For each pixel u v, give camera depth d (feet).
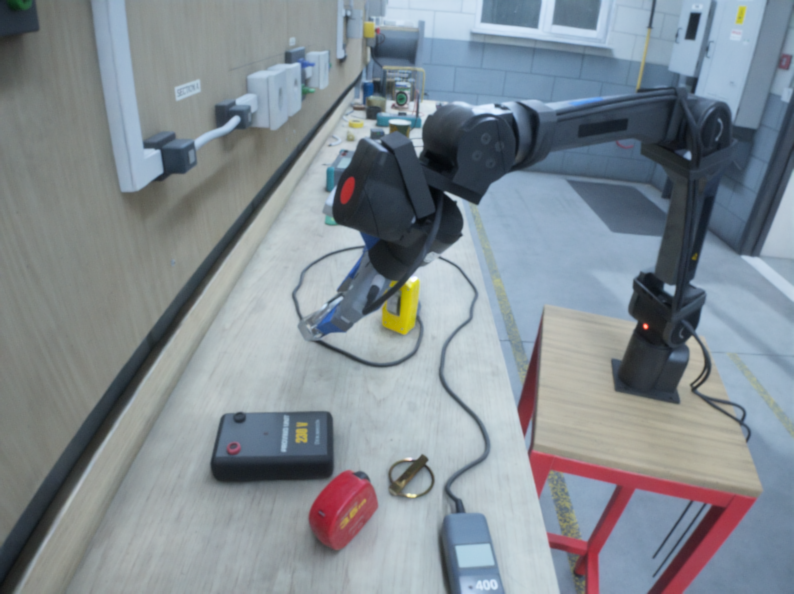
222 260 2.523
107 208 1.272
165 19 1.458
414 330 2.425
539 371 2.455
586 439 2.050
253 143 2.583
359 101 8.171
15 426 0.949
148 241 1.527
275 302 2.571
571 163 15.007
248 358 2.163
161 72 1.487
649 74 13.442
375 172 1.244
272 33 2.721
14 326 0.941
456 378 2.131
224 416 1.706
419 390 2.052
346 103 7.306
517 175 14.692
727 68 10.121
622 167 14.994
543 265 9.472
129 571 1.290
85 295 1.201
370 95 7.733
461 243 3.345
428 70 13.702
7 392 0.924
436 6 12.766
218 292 2.428
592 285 8.895
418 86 11.460
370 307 1.440
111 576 1.269
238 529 1.448
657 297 2.132
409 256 1.468
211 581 1.296
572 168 15.091
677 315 1.973
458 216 1.463
